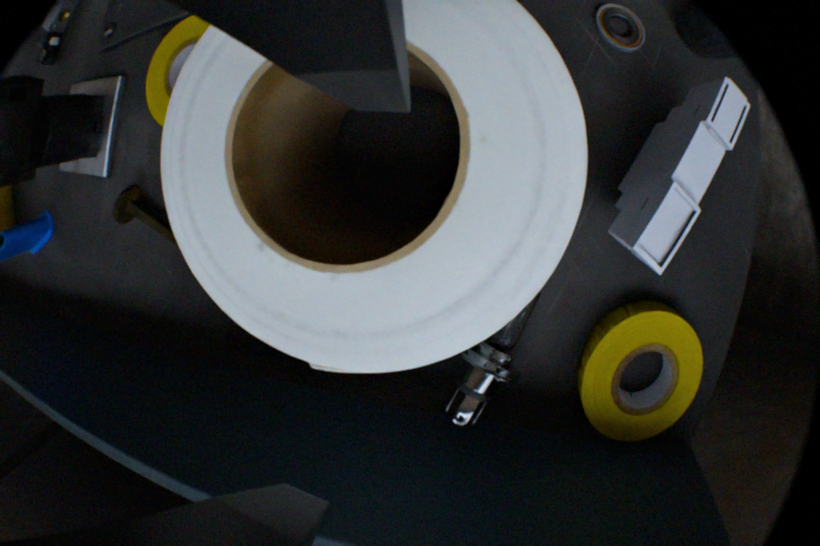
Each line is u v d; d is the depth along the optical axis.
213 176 0.136
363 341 0.143
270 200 0.154
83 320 0.346
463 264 0.125
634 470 0.207
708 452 0.422
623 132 0.178
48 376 0.250
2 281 0.397
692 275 0.191
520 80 0.100
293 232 0.154
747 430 0.453
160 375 0.279
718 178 0.165
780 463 0.353
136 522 0.051
